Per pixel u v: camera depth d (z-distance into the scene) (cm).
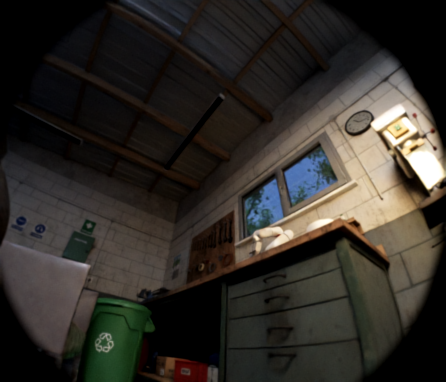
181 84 282.8
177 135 352.0
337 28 218.5
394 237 118.7
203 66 243.2
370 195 143.4
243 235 252.4
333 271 82.8
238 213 276.9
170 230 452.1
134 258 372.2
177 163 405.3
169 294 186.1
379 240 126.0
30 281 79.9
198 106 312.0
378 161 147.5
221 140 362.9
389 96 156.7
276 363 83.8
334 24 214.8
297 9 200.5
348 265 77.8
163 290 301.8
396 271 109.9
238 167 332.6
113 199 402.3
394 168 134.8
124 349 145.9
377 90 169.8
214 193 365.6
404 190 123.8
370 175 149.0
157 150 379.6
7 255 80.2
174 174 409.8
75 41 219.9
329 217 165.3
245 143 348.6
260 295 108.9
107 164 404.0
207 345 215.6
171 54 243.0
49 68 242.0
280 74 273.0
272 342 90.5
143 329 166.5
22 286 76.9
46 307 77.6
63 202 337.0
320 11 202.3
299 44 239.7
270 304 101.3
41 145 351.3
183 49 226.8
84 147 365.9
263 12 210.9
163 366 175.9
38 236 287.3
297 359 77.5
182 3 201.8
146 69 263.1
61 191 343.1
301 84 282.0
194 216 395.5
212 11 210.5
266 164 271.8
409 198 119.2
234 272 129.8
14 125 309.4
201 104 309.4
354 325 66.9
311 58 253.4
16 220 274.7
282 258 106.6
